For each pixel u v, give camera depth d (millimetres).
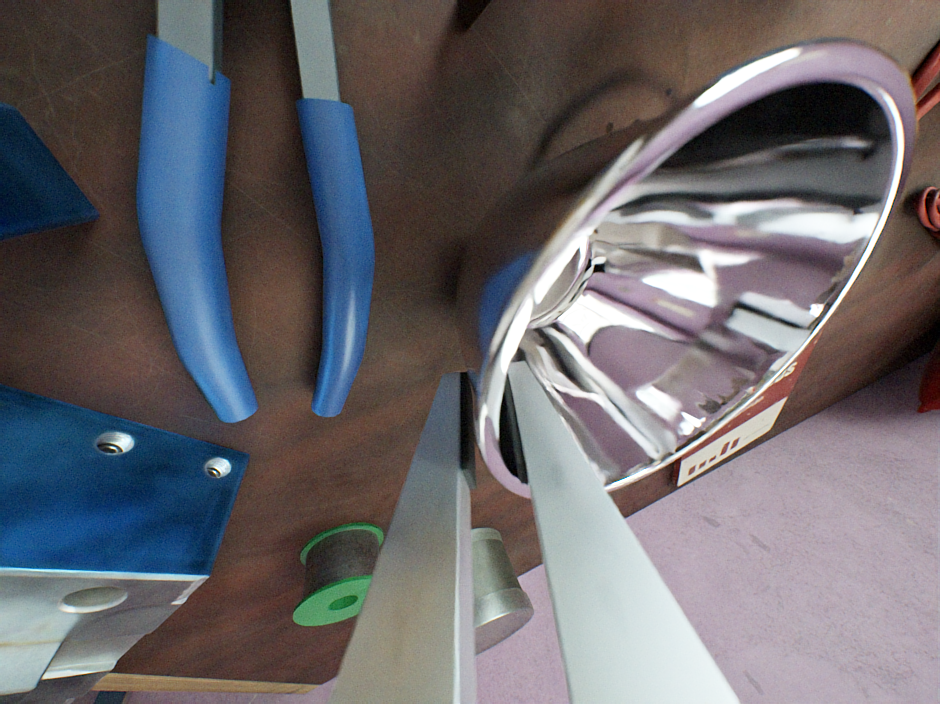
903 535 331
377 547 201
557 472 58
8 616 77
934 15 133
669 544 378
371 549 193
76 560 79
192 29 61
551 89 99
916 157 186
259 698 365
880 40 131
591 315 135
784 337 87
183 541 98
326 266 93
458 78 89
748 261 89
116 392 104
